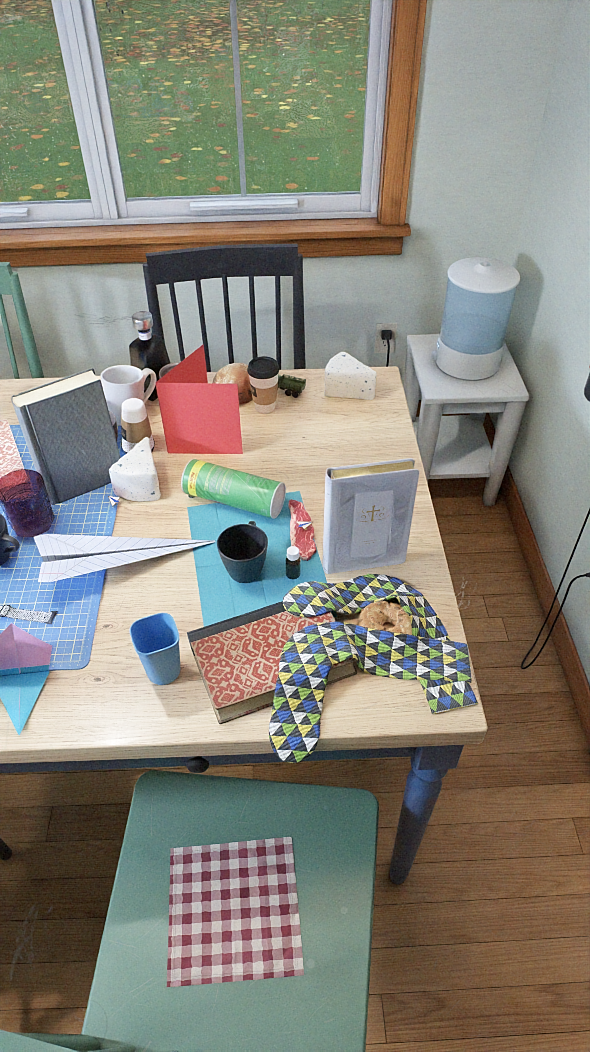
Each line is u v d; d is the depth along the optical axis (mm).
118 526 1290
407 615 1112
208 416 1358
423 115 1938
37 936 1505
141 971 1063
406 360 2328
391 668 1073
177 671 1055
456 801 1698
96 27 1814
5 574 1211
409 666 1073
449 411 2104
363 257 2224
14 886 1575
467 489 2437
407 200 2103
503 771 1748
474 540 2276
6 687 1049
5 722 1024
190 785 1262
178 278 1796
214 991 1044
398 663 1077
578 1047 1360
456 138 1984
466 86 1891
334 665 1049
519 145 2003
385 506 1113
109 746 998
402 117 1927
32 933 1509
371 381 1506
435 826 1658
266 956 1075
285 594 1138
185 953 1079
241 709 1027
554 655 1976
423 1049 1362
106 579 1205
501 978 1443
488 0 1753
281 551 1244
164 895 1137
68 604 1166
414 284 2296
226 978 1055
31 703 1038
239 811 1230
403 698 1044
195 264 1780
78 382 1218
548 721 1839
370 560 1201
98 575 1207
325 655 1045
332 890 1140
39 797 1714
